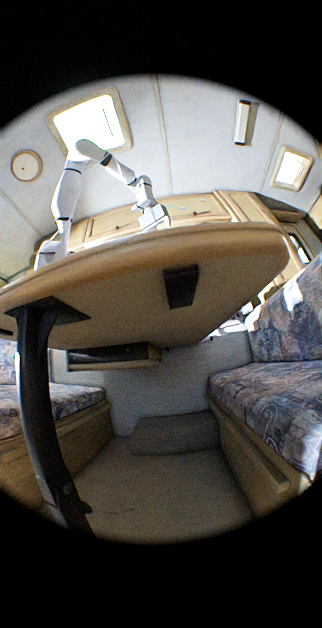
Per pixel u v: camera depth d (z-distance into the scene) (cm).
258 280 17.3
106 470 44.8
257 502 11.9
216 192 104.4
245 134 48.1
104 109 35.1
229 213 97.3
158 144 66.4
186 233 11.3
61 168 69.0
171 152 73.2
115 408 93.2
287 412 16.7
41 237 128.0
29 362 13.4
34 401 12.1
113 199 110.7
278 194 96.8
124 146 64.5
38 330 15.9
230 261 12.9
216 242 10.8
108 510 20.1
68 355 59.2
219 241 10.7
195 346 99.5
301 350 39.8
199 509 19.0
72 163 33.7
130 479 39.1
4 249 120.0
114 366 54.5
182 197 110.6
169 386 93.5
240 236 10.5
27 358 13.3
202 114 41.5
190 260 12.4
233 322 97.0
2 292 13.8
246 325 97.2
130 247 11.6
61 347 52.6
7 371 64.1
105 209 119.5
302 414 13.2
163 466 48.2
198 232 11.2
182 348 100.6
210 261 12.8
